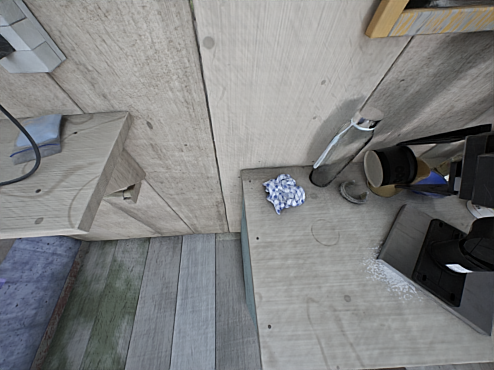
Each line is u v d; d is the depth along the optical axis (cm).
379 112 30.5
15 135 30.7
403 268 35.8
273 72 29.3
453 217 42.7
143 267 115.4
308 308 34.0
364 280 36.2
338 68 29.2
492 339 30.6
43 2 20.7
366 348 30.6
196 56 26.4
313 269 37.7
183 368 88.7
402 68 29.9
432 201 45.2
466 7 21.0
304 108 35.9
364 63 28.8
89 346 94.7
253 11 22.5
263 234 42.2
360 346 30.8
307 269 37.7
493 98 36.3
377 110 30.9
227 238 123.7
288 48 26.3
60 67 26.7
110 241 125.7
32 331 88.2
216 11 22.3
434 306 33.4
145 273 113.4
